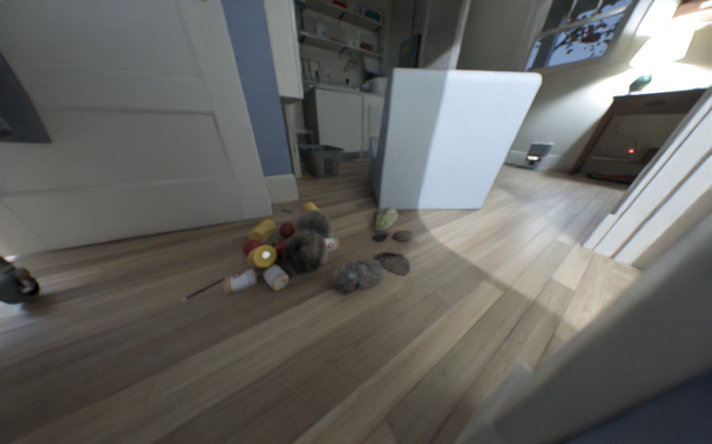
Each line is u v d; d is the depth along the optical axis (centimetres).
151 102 58.0
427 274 57.7
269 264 52.9
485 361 36.3
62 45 47.8
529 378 21.6
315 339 39.4
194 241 71.7
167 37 54.2
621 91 171.8
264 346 38.0
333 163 161.0
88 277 54.1
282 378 33.2
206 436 26.9
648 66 157.9
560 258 66.2
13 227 57.5
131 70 54.2
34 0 43.7
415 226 85.9
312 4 213.1
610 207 112.1
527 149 240.4
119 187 63.7
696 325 7.5
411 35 248.0
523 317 45.0
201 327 41.3
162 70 56.6
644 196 58.3
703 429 6.6
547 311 46.6
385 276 56.6
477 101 73.8
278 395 31.1
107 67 52.2
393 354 37.1
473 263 62.9
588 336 10.9
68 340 38.4
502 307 47.4
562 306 48.0
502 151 86.0
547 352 37.9
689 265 7.5
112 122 57.1
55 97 50.3
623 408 9.9
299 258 48.8
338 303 47.6
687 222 53.1
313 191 129.7
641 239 59.9
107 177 61.9
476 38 263.7
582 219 96.0
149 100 57.6
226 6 68.7
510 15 227.2
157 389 31.5
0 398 30.2
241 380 32.9
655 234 57.5
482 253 68.0
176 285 51.9
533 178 177.2
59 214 60.4
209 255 64.1
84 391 31.1
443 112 75.6
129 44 52.0
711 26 134.2
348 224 86.4
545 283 55.2
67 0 45.4
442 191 97.0
